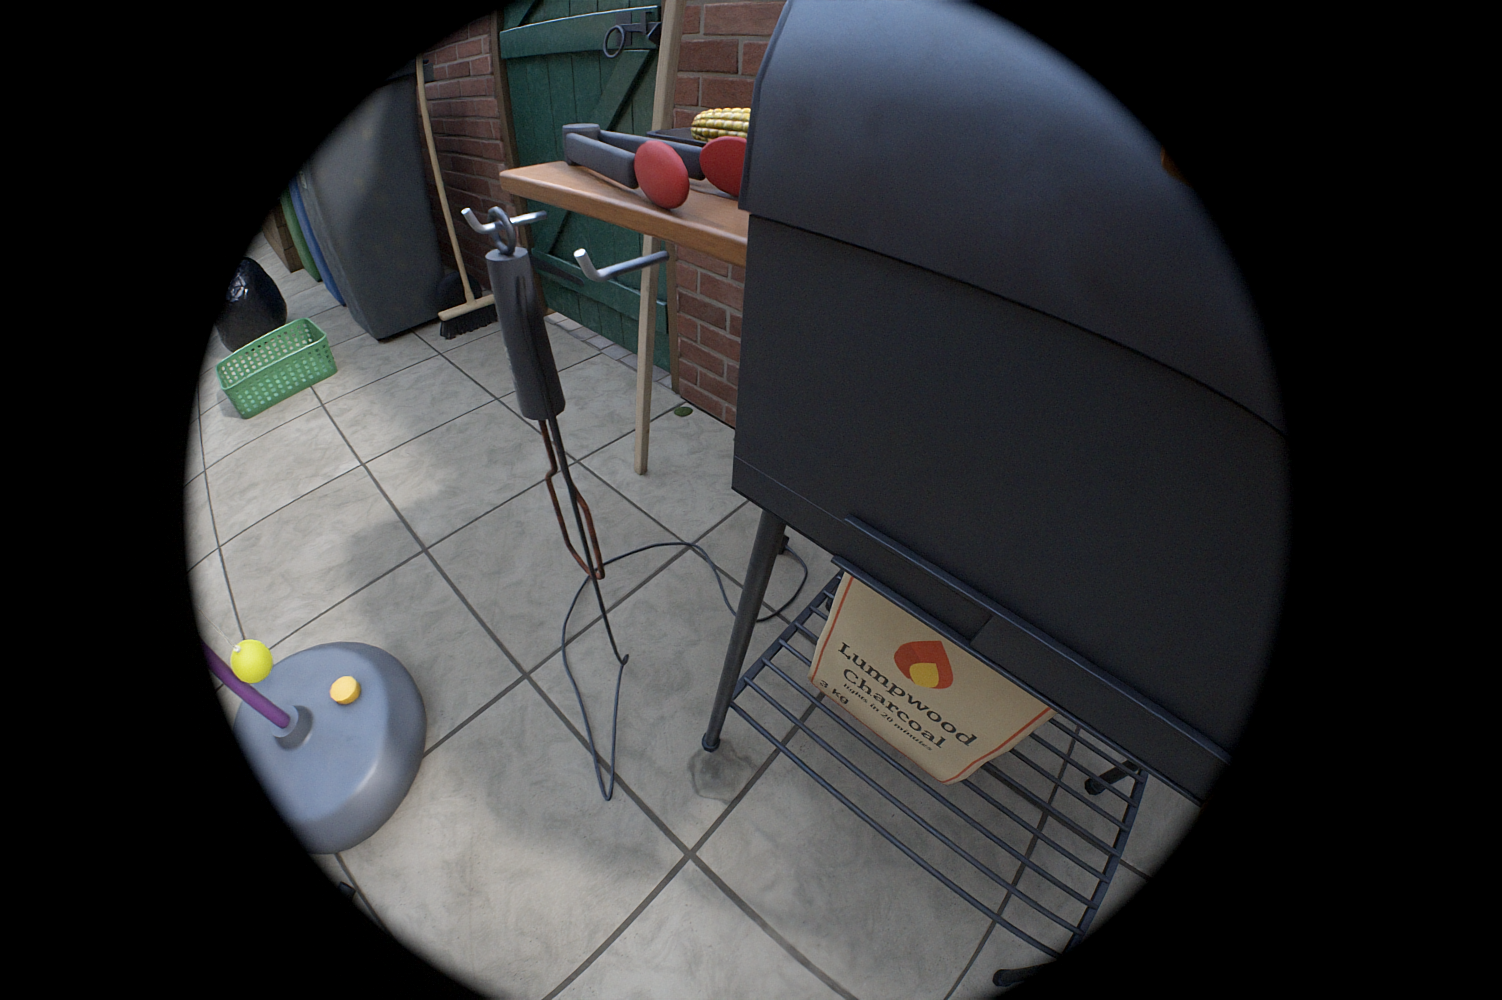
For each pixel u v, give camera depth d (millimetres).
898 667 564
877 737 887
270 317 1780
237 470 1269
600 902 677
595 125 390
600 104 1173
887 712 634
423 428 1444
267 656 597
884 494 280
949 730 560
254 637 913
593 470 1353
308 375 1559
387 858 675
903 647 538
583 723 873
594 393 1617
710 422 1543
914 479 260
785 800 803
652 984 603
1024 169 154
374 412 1491
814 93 187
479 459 1357
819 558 1179
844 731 893
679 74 979
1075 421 188
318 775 656
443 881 667
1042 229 160
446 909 638
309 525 1146
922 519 271
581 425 1491
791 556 1178
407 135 1425
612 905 676
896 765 668
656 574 1120
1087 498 201
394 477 1288
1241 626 175
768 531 410
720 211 304
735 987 607
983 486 234
